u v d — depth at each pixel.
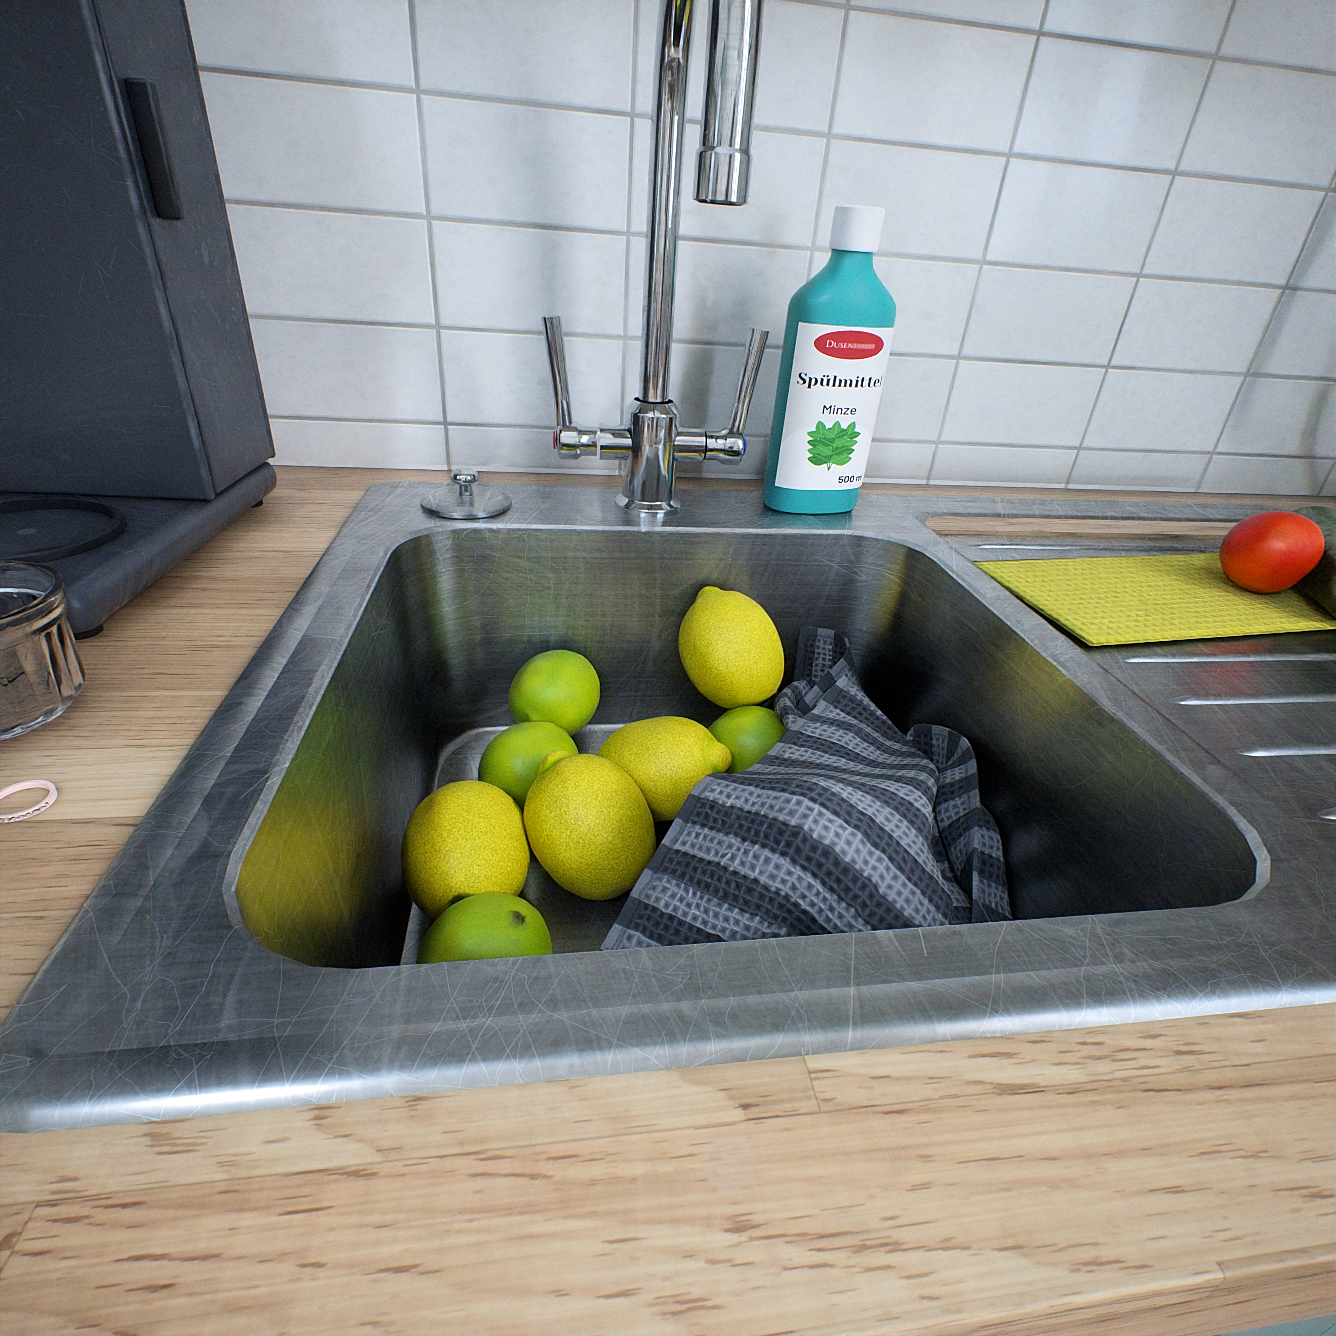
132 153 0.372
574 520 0.552
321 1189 0.167
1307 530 0.492
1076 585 0.516
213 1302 0.149
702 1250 0.162
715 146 0.310
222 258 0.459
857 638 0.612
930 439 0.695
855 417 0.568
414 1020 0.201
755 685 0.532
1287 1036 0.219
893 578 0.581
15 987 0.204
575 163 0.546
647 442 0.547
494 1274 0.156
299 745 0.306
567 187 0.553
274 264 0.551
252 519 0.514
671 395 0.640
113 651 0.355
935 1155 0.183
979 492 0.707
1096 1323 0.168
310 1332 0.146
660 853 0.378
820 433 0.567
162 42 0.393
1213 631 0.465
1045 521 0.642
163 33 0.394
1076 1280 0.162
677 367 0.629
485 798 0.434
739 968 0.223
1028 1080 0.201
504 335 0.598
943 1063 0.204
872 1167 0.179
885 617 0.594
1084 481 0.740
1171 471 0.749
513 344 0.602
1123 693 0.385
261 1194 0.165
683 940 0.347
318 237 0.546
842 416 0.564
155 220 0.390
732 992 0.216
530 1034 0.198
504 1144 0.178
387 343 0.588
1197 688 0.409
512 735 0.493
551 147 0.539
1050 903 0.408
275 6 0.480
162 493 0.449
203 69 0.490
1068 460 0.726
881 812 0.369
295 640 0.371
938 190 0.589
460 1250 0.159
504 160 0.539
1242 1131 0.193
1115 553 0.595
